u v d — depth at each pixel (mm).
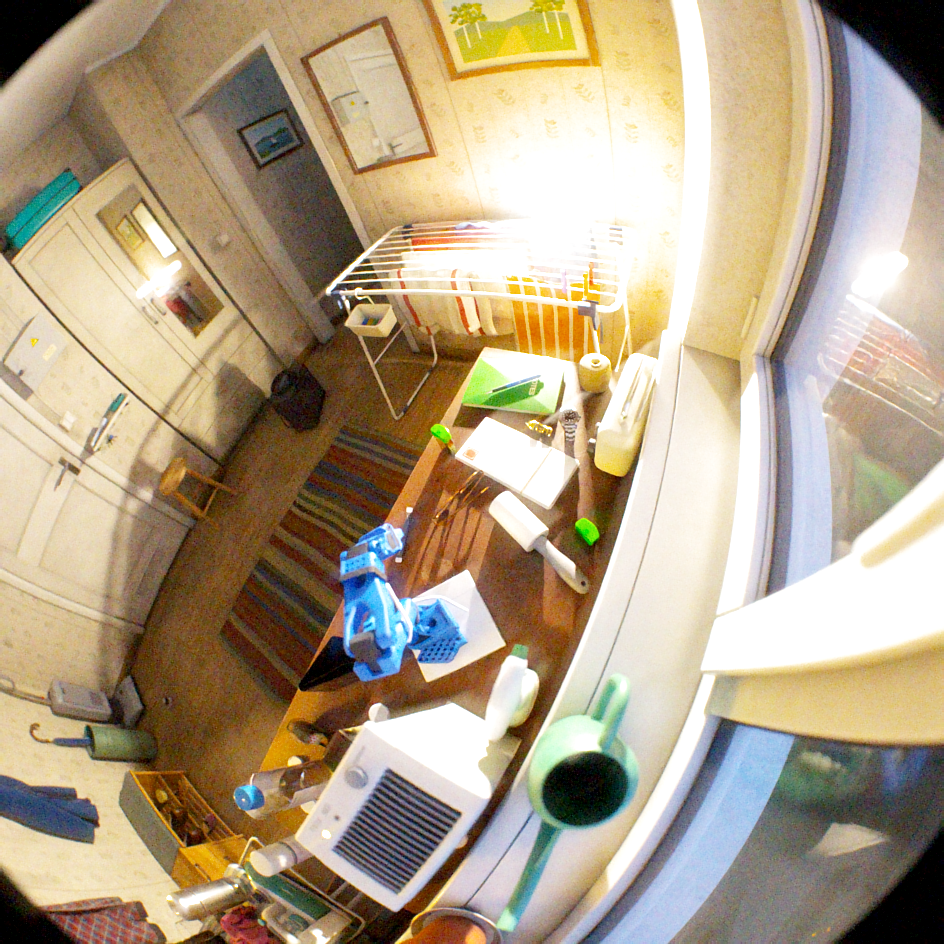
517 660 332
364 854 220
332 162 1182
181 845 713
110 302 1227
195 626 1728
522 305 1068
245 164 1494
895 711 51
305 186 1955
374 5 447
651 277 1158
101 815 623
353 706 564
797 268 257
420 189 1227
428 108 863
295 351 2527
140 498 1713
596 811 238
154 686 1586
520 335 1191
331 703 575
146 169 998
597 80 581
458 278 1075
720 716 243
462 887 261
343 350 2532
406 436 1963
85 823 452
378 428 2047
